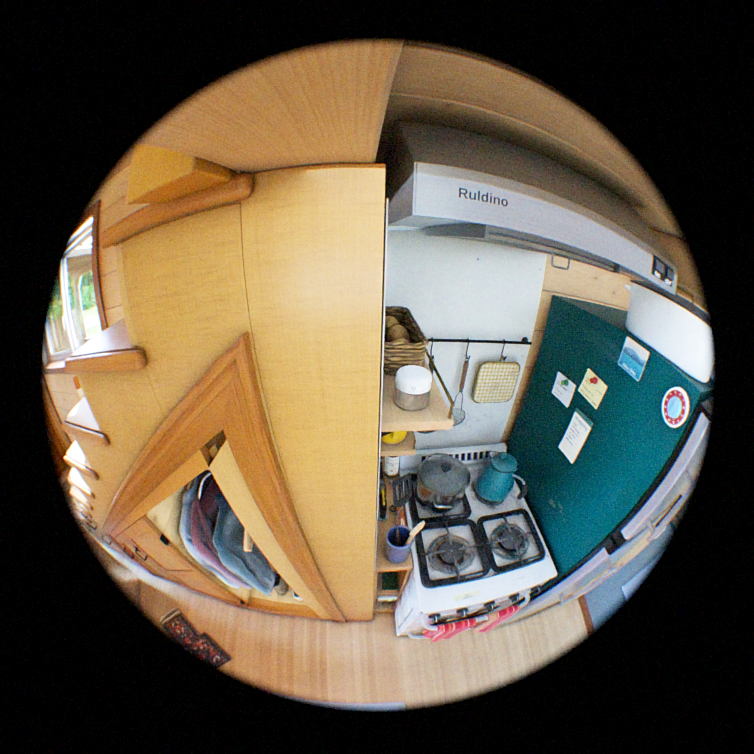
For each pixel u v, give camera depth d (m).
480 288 0.868
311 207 0.230
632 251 0.255
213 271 0.250
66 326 0.812
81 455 0.454
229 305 0.272
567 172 0.299
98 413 0.334
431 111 0.258
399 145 0.296
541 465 0.882
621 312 0.778
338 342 0.303
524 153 0.297
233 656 0.700
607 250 0.260
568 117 0.147
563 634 0.750
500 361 0.958
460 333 0.947
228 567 0.733
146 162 0.105
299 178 0.213
